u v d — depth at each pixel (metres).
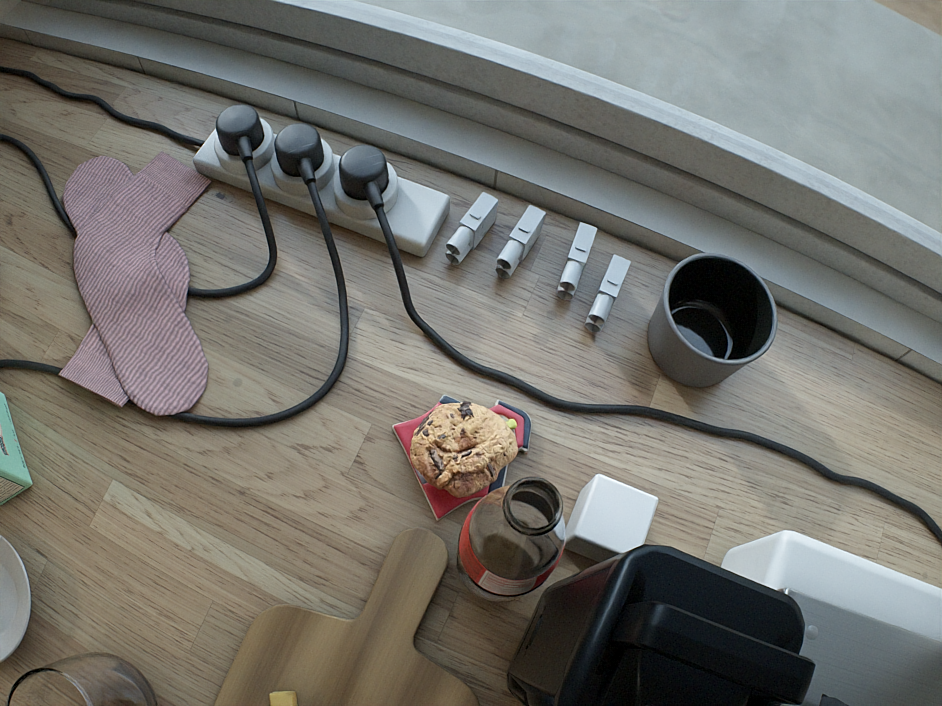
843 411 0.534
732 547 0.488
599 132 0.556
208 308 0.542
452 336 0.542
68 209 0.564
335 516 0.485
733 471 0.511
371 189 0.519
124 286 0.527
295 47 0.595
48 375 0.512
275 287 0.551
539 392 0.521
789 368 0.547
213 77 0.615
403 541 0.466
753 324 0.517
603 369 0.538
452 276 0.563
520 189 0.593
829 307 0.548
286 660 0.430
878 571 0.375
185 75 0.628
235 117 0.536
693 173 0.550
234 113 0.538
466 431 0.473
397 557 0.462
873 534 0.495
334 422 0.511
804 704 0.328
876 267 0.533
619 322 0.554
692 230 0.569
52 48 0.665
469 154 0.586
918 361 0.548
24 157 0.596
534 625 0.422
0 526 0.461
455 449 0.469
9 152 0.599
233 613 0.454
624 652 0.256
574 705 0.244
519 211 0.590
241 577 0.464
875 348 0.563
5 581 0.438
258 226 0.573
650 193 0.581
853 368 0.550
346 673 0.430
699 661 0.218
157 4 0.609
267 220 0.535
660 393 0.533
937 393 0.545
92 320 0.525
